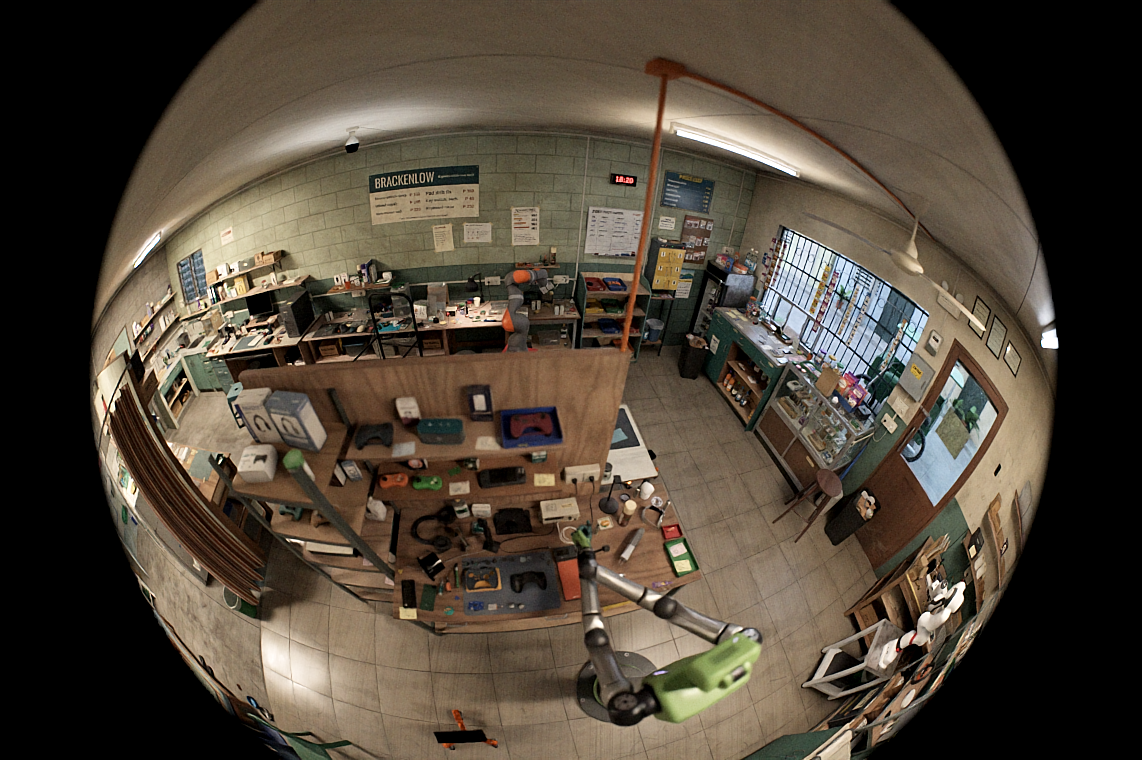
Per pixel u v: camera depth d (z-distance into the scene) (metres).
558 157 2.854
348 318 3.136
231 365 2.593
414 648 1.373
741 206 3.484
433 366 1.051
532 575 1.318
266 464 0.780
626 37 0.476
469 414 1.212
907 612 0.874
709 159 3.058
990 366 0.725
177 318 2.136
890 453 1.832
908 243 0.800
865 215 1.885
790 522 2.317
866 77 0.202
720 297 3.669
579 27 0.442
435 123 1.999
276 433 0.912
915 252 0.778
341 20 0.180
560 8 0.345
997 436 0.575
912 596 0.821
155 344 1.515
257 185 1.975
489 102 1.375
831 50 0.196
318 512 1.013
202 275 3.101
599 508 1.670
